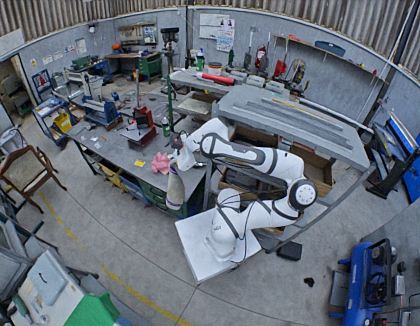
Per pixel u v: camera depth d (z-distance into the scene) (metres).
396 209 1.841
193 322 1.120
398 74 1.741
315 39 2.483
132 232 1.719
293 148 0.985
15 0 1.128
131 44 4.527
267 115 0.734
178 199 1.014
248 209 0.620
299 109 0.792
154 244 1.650
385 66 1.845
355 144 0.654
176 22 3.551
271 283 1.378
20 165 1.226
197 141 0.731
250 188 1.213
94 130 1.628
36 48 2.410
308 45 2.650
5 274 0.465
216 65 1.283
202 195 2.121
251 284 1.385
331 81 2.872
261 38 3.047
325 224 1.817
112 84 4.774
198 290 1.346
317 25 2.237
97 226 1.712
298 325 1.019
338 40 2.217
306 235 1.733
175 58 4.356
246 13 2.779
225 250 0.816
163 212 1.927
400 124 1.615
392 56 1.649
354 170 2.529
